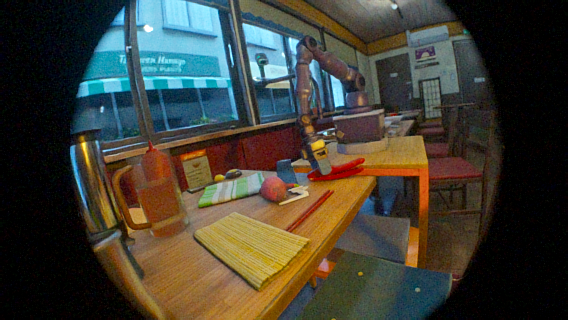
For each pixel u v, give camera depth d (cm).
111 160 76.7
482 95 334.4
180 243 39.4
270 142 173.4
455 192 160.4
